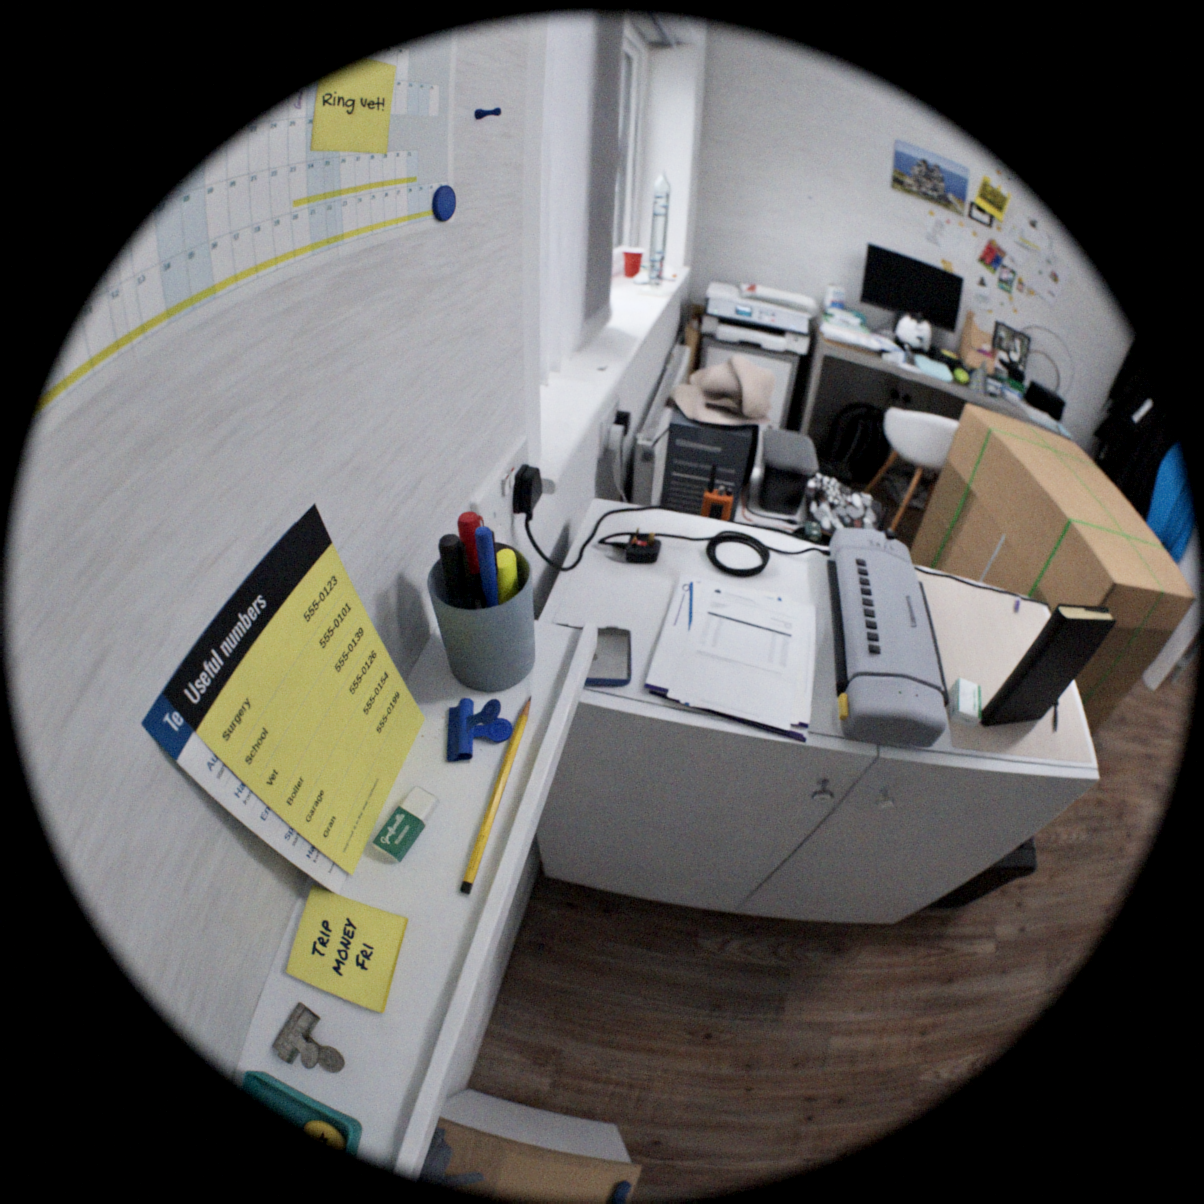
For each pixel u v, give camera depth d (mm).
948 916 1082
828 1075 812
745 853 850
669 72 1270
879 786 629
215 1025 190
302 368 244
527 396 612
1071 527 976
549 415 818
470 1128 485
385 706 377
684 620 718
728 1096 805
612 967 1060
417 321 343
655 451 1398
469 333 428
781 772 648
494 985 950
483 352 466
